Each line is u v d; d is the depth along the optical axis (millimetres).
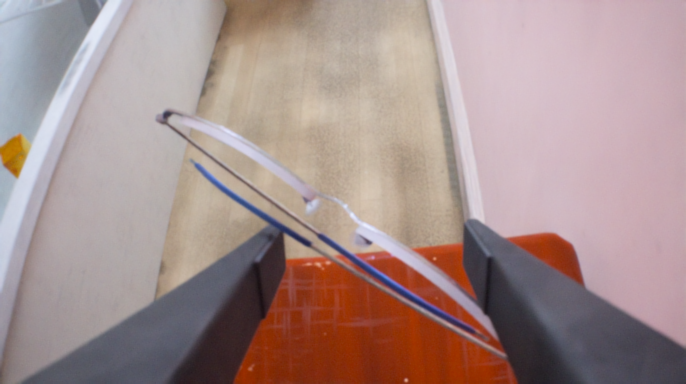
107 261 970
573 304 78
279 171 134
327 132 1420
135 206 1124
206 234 1265
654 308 279
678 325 242
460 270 377
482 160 988
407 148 1350
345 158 1356
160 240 1243
